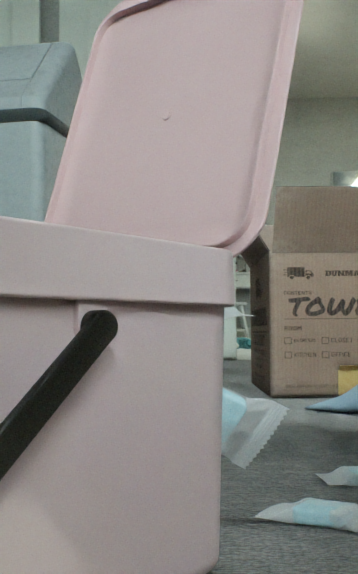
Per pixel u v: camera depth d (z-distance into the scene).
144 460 0.348
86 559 0.317
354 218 1.391
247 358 3.574
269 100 0.456
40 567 0.297
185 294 0.366
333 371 1.417
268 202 0.434
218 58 0.511
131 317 0.343
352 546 0.445
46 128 1.466
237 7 0.519
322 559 0.420
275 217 1.390
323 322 1.422
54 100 1.511
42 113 1.448
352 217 1.390
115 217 0.515
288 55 0.467
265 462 0.732
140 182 0.513
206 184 0.473
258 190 0.441
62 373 0.291
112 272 0.326
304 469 0.694
